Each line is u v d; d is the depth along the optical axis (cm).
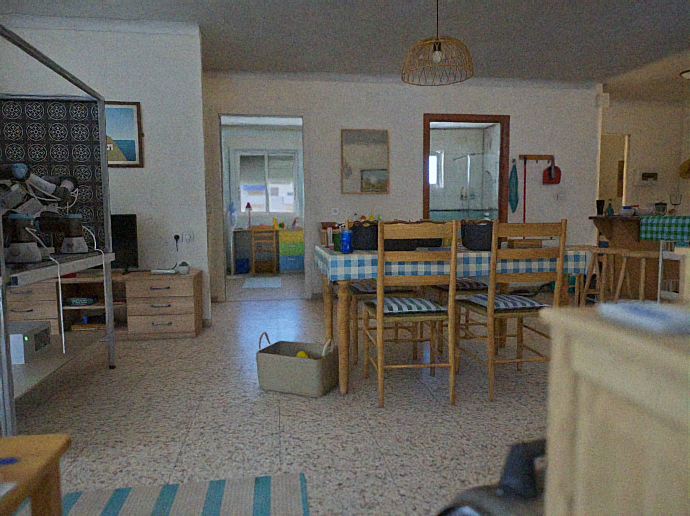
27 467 98.9
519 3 353.8
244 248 830.2
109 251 294.0
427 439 202.6
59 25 374.5
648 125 667.9
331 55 464.7
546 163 571.7
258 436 206.8
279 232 783.1
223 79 510.7
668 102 665.0
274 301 535.2
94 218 295.5
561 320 69.8
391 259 230.2
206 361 314.9
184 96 393.8
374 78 531.1
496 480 170.9
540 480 107.9
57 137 288.2
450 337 238.2
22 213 216.8
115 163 390.1
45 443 109.4
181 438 205.6
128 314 365.7
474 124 826.5
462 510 98.1
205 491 165.0
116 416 228.9
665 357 51.2
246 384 271.0
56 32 376.0
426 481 170.7
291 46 439.1
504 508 94.2
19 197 231.9
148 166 394.7
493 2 351.7
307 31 403.8
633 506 58.2
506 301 253.8
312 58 473.0
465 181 880.7
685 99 658.1
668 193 681.8
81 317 396.1
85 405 242.8
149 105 390.6
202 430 213.1
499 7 360.3
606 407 63.1
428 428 213.1
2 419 181.6
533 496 99.6
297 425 217.4
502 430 210.4
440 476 173.8
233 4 351.2
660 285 341.0
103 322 374.9
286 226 841.3
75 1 344.0
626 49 455.2
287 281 698.7
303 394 254.3
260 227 753.5
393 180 546.9
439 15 373.8
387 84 536.1
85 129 290.2
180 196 400.4
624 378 59.1
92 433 211.1
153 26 383.0
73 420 224.9
